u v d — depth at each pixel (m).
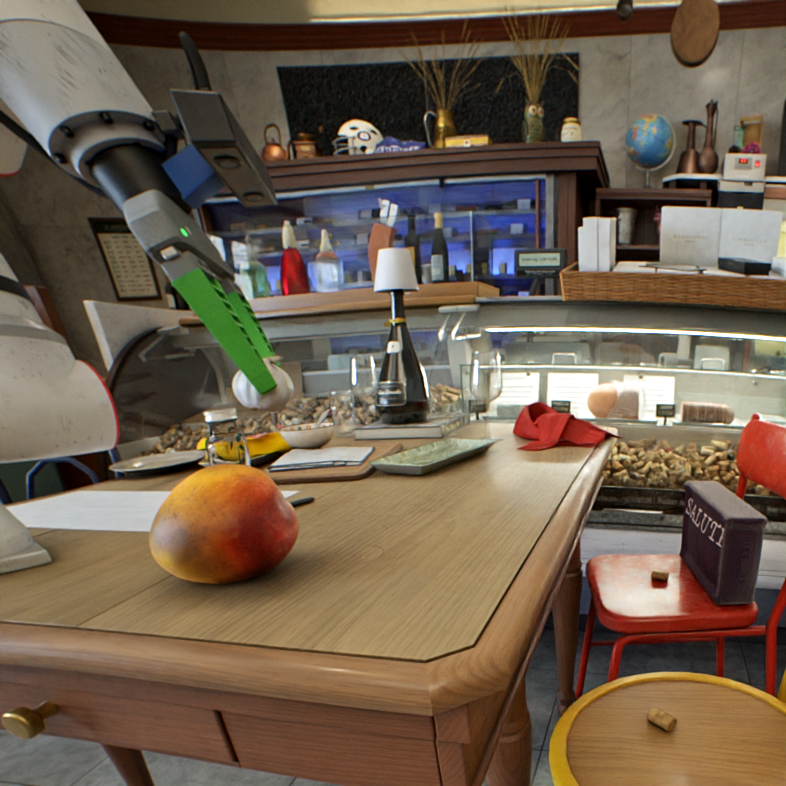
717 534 1.163
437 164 2.834
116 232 3.768
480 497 0.822
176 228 0.340
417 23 3.016
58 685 0.477
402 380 1.332
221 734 0.488
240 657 0.403
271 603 0.488
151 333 2.009
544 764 1.419
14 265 3.840
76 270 3.937
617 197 3.073
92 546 0.639
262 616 0.464
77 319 4.113
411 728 0.437
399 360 1.324
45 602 0.484
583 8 2.915
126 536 0.675
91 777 1.274
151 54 3.285
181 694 0.457
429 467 0.953
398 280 1.232
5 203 3.790
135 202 0.339
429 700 0.384
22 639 0.423
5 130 0.382
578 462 1.068
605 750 0.774
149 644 0.415
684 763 0.748
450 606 0.488
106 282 3.952
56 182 3.681
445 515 0.737
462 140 2.779
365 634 0.439
